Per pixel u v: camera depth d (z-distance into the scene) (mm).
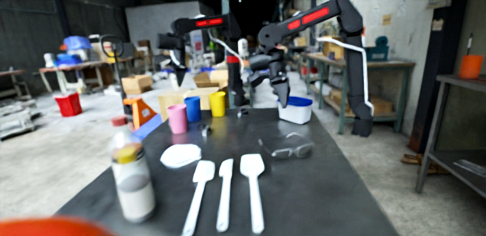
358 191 464
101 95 5280
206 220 412
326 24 4167
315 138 727
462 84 1053
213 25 955
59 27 6609
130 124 2809
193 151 665
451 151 1333
